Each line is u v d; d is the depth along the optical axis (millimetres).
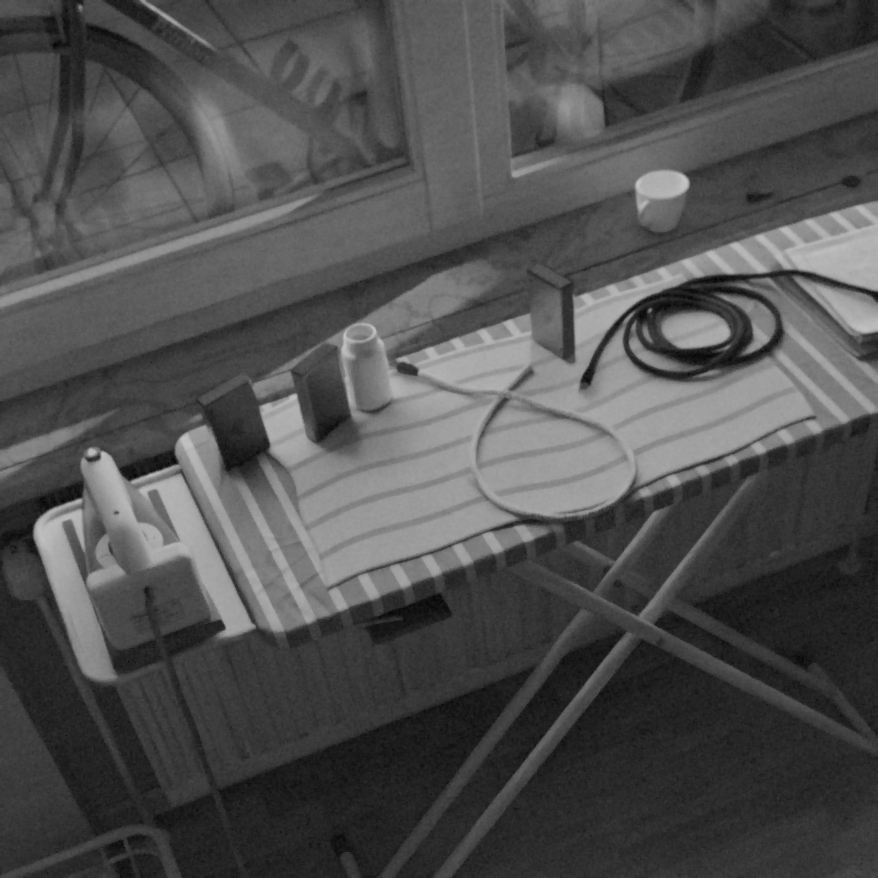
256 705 2068
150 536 1341
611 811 2224
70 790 2023
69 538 1464
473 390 1500
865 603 2435
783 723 2294
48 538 1473
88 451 1300
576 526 1374
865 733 2238
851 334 1480
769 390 1463
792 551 2305
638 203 1692
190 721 1385
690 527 2167
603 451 1432
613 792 2246
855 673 2341
